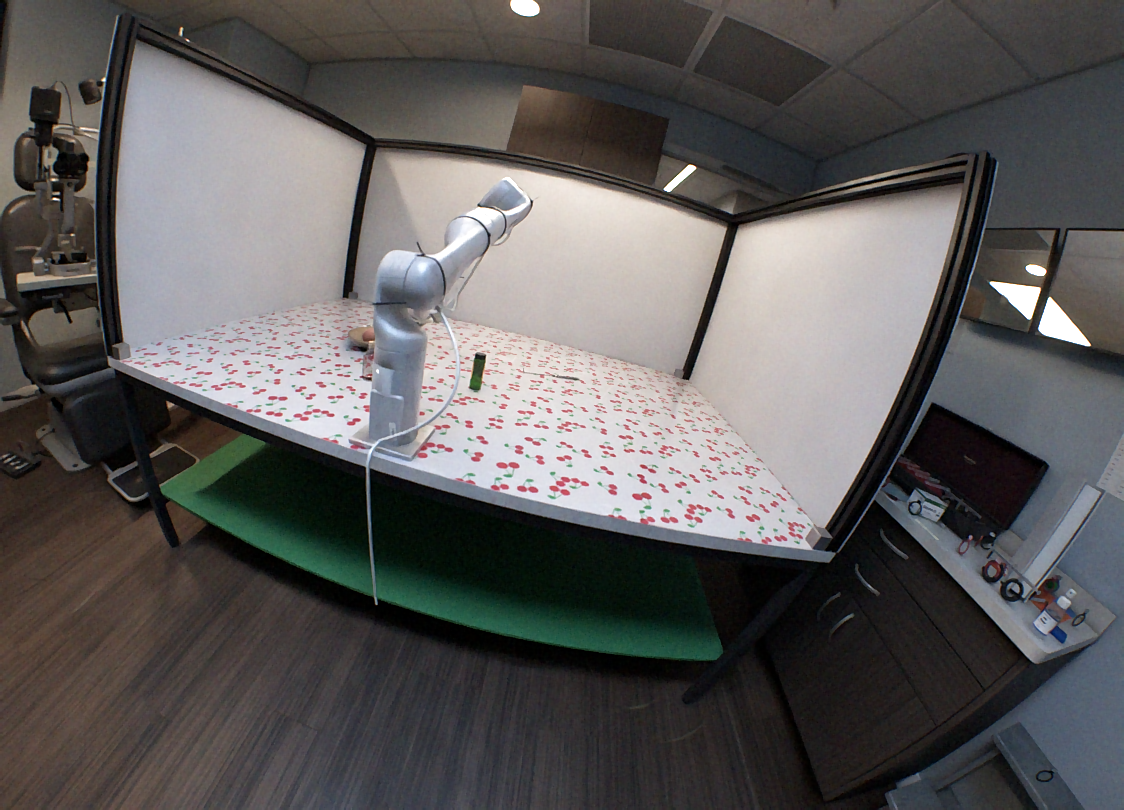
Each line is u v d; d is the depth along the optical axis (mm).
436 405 833
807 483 781
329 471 1189
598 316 1743
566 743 735
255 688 609
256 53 1331
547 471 690
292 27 1283
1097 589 286
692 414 1264
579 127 1726
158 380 573
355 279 1733
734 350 1356
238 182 835
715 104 1720
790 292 1013
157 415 1095
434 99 1934
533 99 1674
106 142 365
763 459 1005
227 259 915
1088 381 401
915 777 507
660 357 1796
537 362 1383
